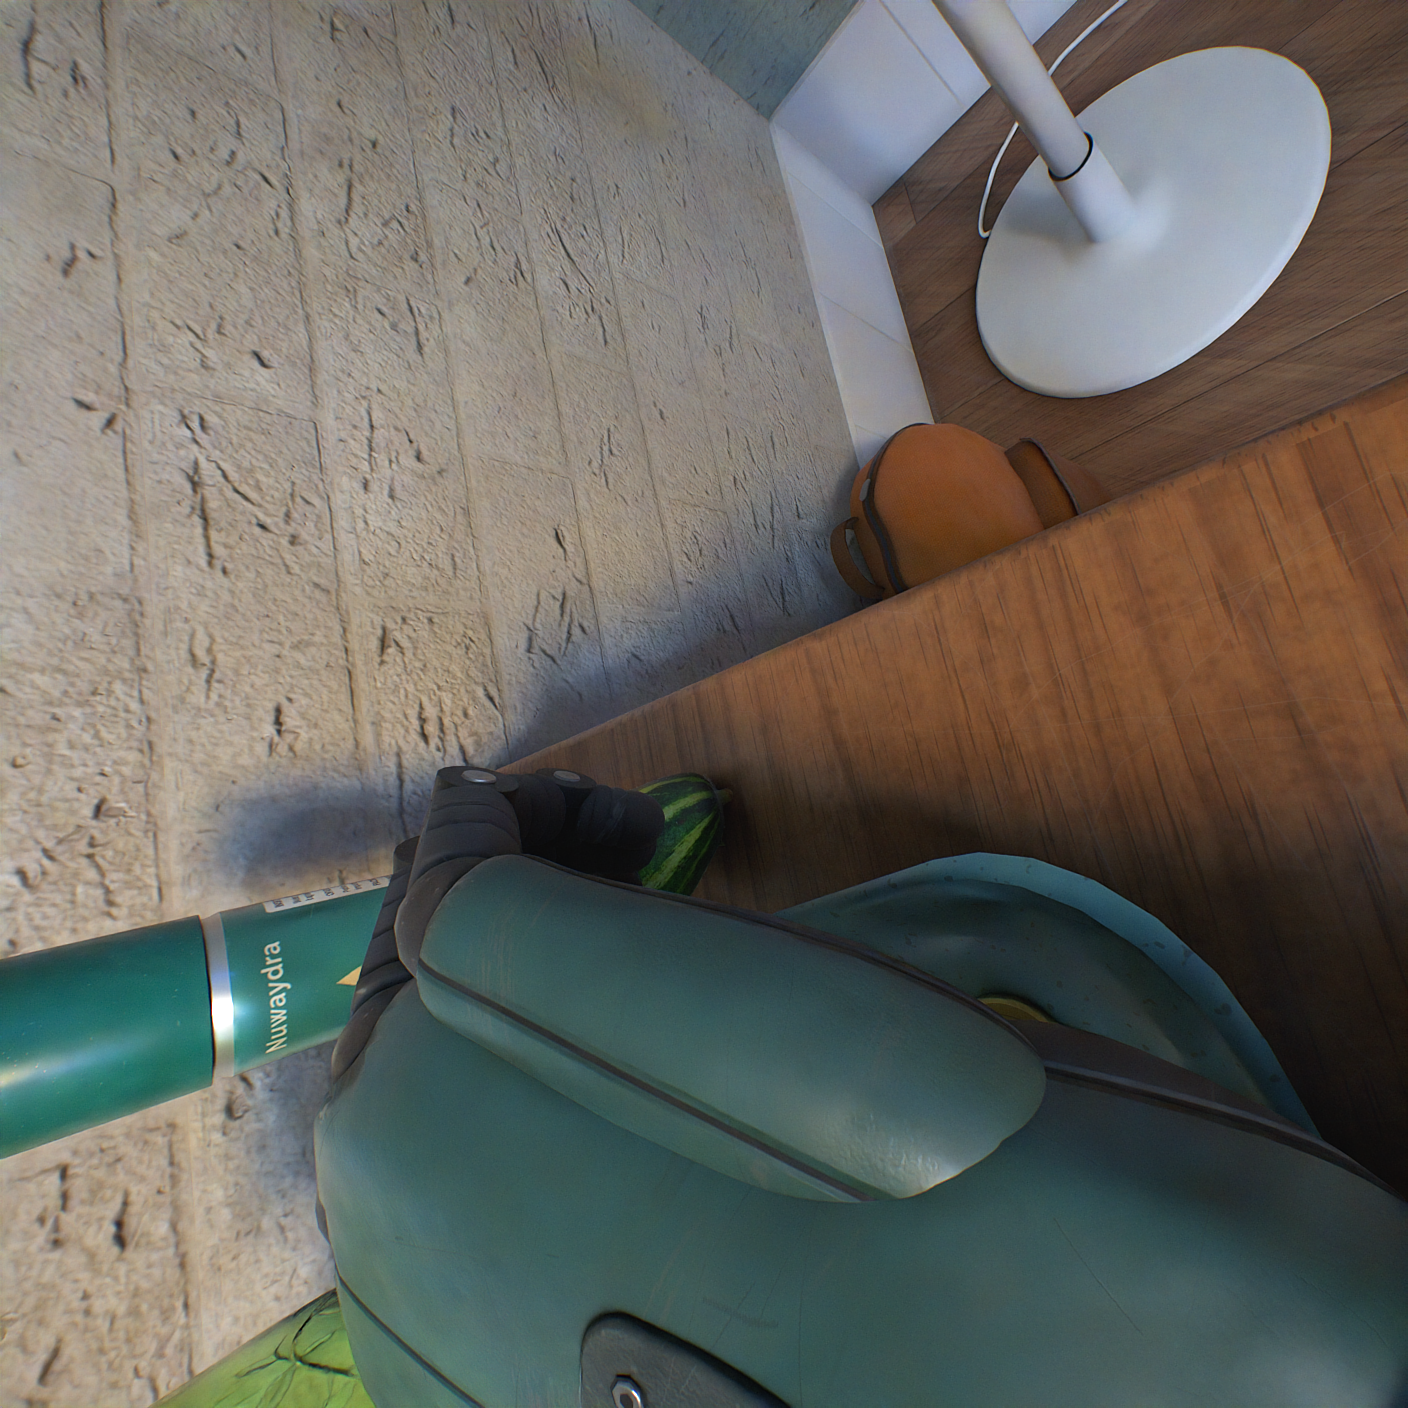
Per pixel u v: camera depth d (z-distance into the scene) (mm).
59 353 307
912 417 943
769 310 764
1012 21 519
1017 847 129
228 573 329
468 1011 63
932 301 990
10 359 295
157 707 299
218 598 324
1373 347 644
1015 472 704
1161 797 110
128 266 338
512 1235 56
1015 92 567
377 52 479
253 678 325
